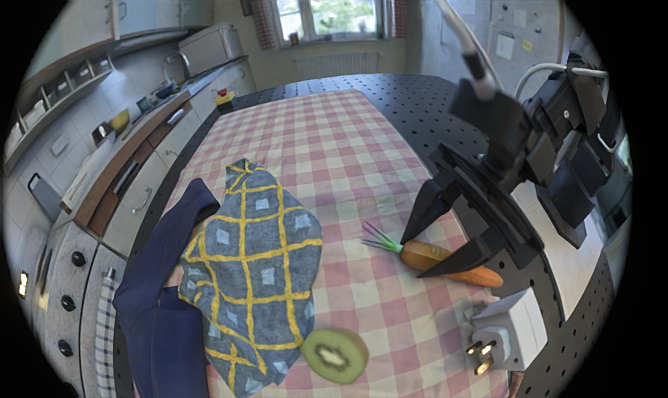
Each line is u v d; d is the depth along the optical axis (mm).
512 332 62
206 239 177
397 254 196
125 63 583
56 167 236
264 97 633
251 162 318
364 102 475
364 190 257
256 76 1963
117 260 283
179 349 101
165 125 564
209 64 1309
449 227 204
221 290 176
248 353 119
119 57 508
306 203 258
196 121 799
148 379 84
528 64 415
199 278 166
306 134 390
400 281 175
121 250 313
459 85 73
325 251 204
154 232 255
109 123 474
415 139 335
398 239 208
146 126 439
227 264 178
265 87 2100
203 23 1116
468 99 69
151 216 297
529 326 54
